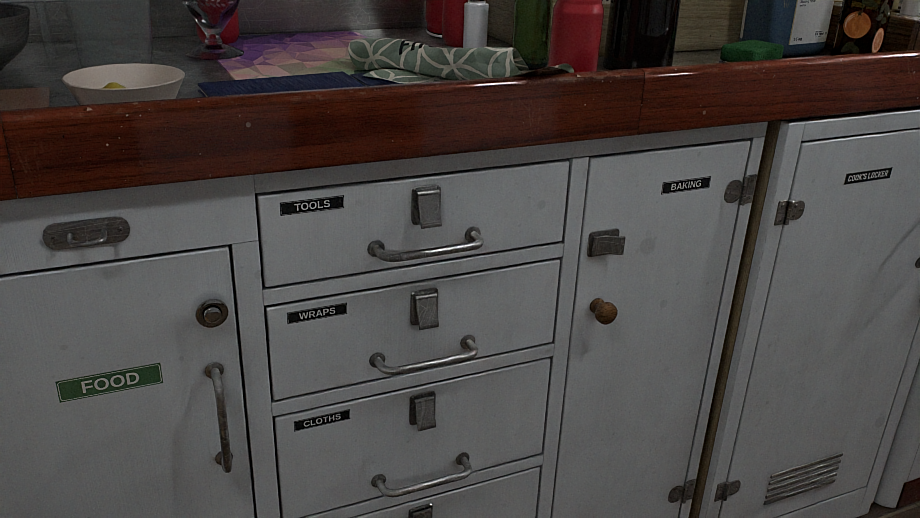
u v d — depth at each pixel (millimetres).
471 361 1122
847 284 1359
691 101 1068
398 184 965
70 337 879
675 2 1151
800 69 1122
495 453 1213
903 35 1286
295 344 997
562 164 1049
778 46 1261
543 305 1133
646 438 1341
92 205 833
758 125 1160
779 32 1285
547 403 1220
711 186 1171
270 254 935
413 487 1123
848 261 1336
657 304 1224
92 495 968
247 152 855
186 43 1284
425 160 967
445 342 1090
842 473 1596
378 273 1004
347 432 1084
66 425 918
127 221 854
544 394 1204
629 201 1120
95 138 789
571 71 1015
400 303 1035
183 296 913
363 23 1445
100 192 831
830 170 1230
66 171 790
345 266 981
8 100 931
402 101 903
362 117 891
